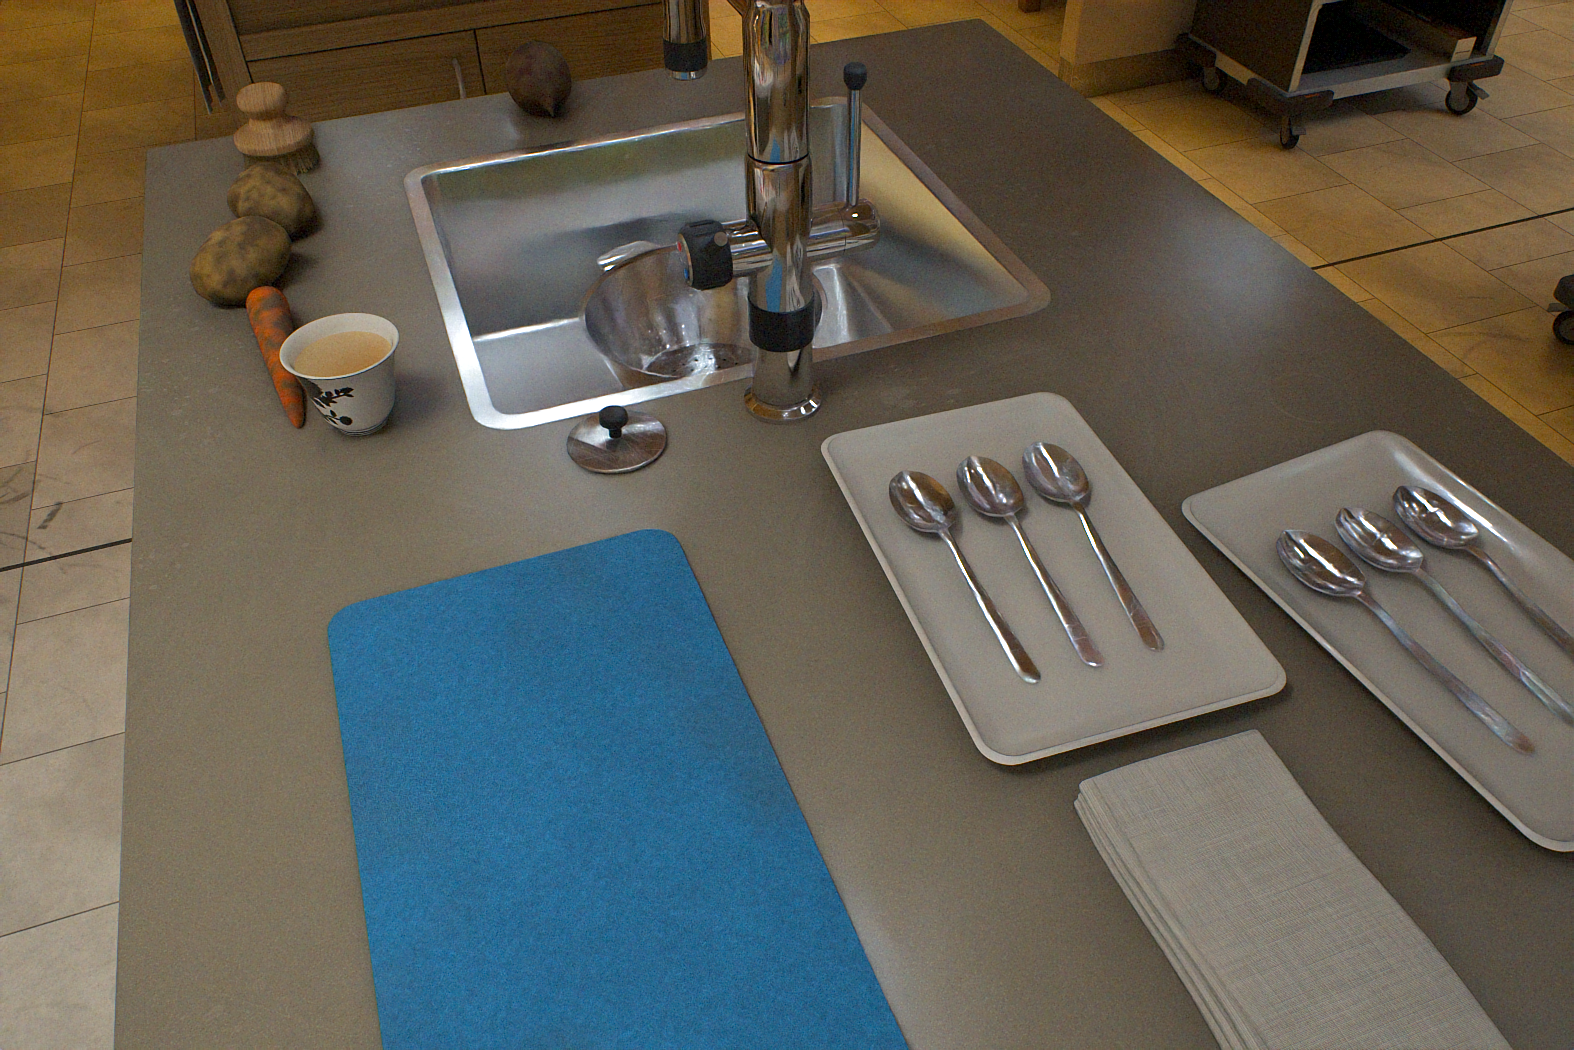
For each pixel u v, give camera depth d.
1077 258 1.076
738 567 0.798
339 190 1.187
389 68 2.277
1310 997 0.552
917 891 0.623
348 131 1.283
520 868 0.632
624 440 0.883
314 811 0.663
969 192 1.168
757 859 0.634
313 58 2.221
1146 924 0.604
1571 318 2.501
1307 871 0.598
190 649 0.751
